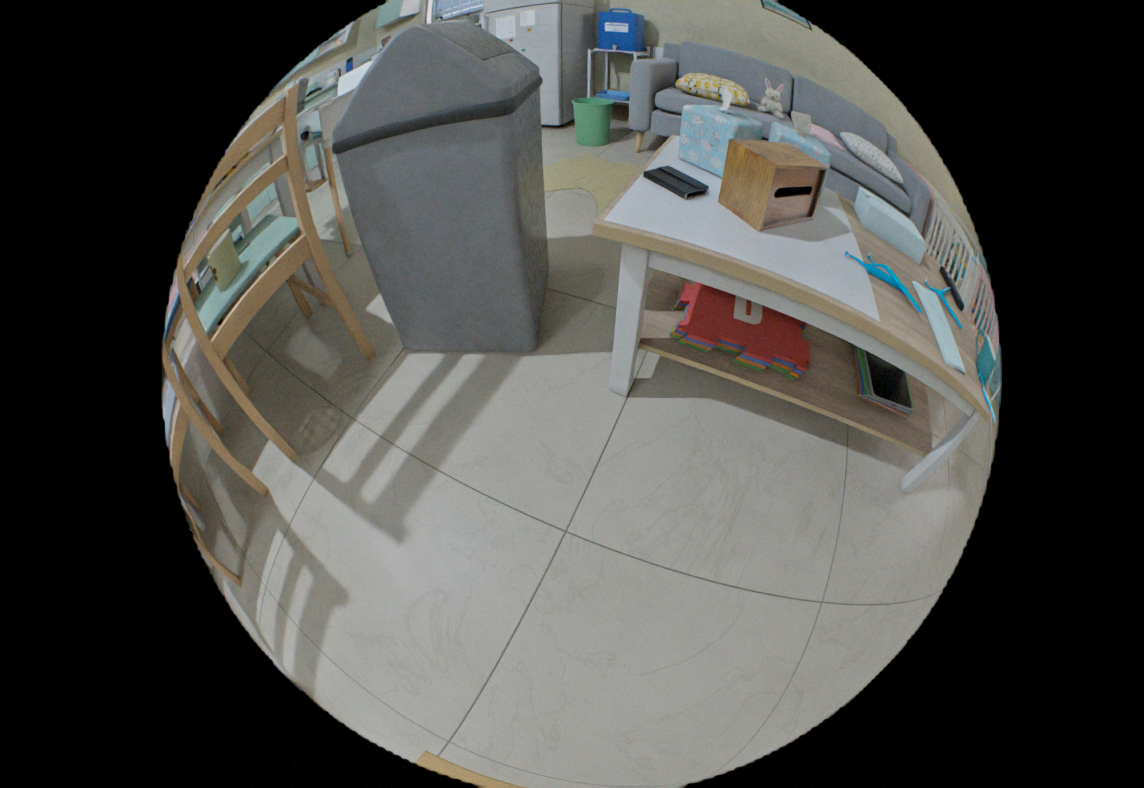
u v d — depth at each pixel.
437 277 0.776
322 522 0.684
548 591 0.642
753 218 0.542
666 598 0.629
